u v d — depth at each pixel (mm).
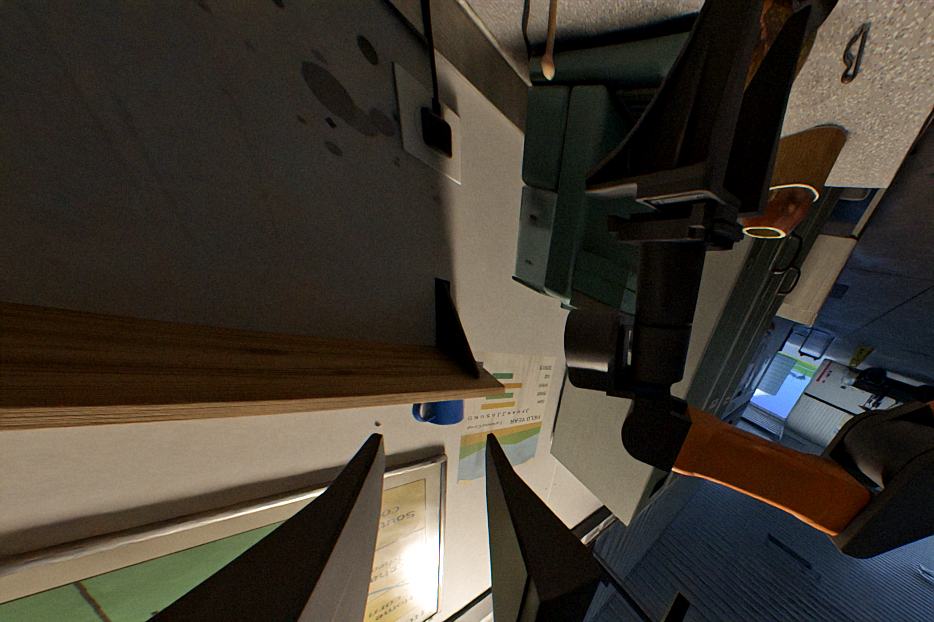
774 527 8272
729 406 5243
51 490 381
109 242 331
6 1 282
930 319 3981
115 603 450
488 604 1276
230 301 386
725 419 5582
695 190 138
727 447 248
